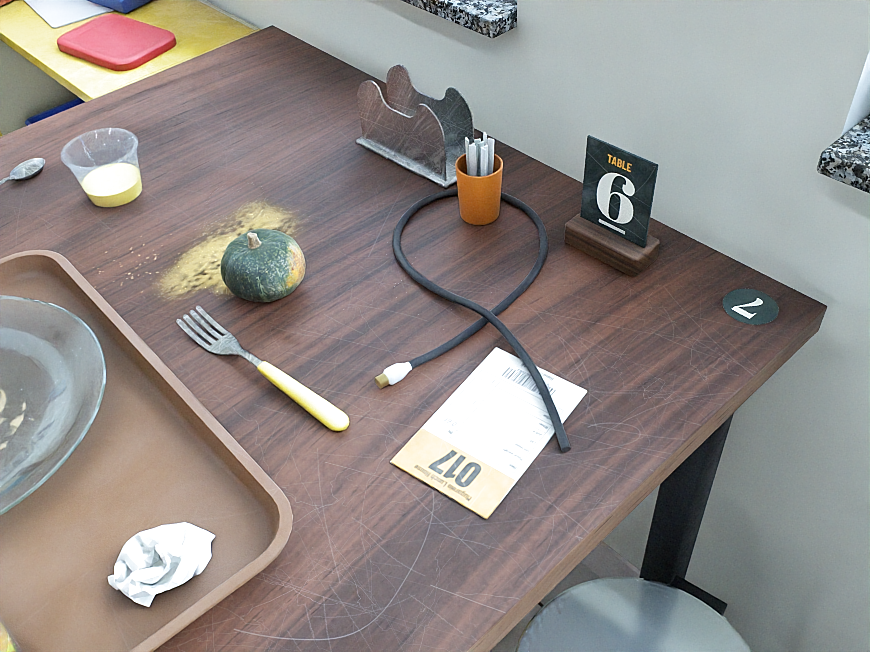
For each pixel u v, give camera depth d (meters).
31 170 0.925
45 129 0.987
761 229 0.796
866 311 0.759
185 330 0.725
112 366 0.705
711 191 0.816
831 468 0.886
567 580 1.367
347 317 0.738
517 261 0.781
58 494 0.615
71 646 0.533
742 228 0.811
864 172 0.655
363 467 0.623
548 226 0.815
